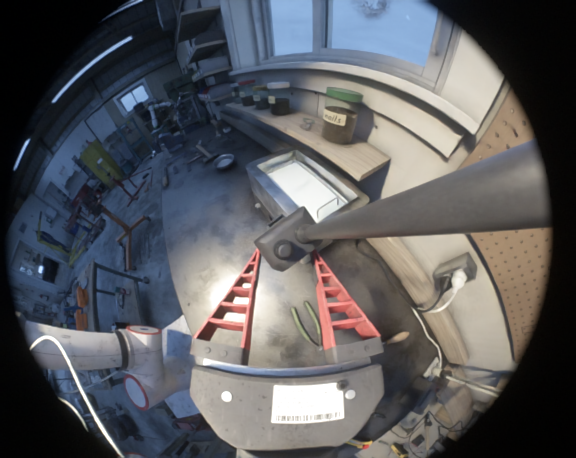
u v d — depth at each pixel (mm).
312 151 502
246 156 719
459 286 139
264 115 396
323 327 93
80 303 344
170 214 571
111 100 1181
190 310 374
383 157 254
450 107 65
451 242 188
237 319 362
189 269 441
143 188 2239
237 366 65
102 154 1857
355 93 180
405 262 318
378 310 336
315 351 305
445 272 193
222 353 67
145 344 209
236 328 91
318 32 173
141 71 1235
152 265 1401
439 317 224
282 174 405
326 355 76
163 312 1133
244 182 615
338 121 226
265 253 126
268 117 382
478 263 121
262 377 55
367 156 254
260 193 392
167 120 2835
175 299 1206
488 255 88
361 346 66
